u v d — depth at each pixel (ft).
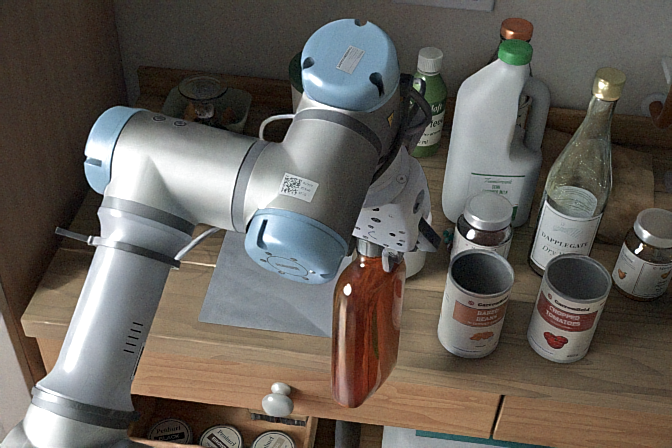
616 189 4.129
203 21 4.328
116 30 4.405
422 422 3.593
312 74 1.757
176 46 4.447
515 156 3.639
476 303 3.132
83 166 4.158
